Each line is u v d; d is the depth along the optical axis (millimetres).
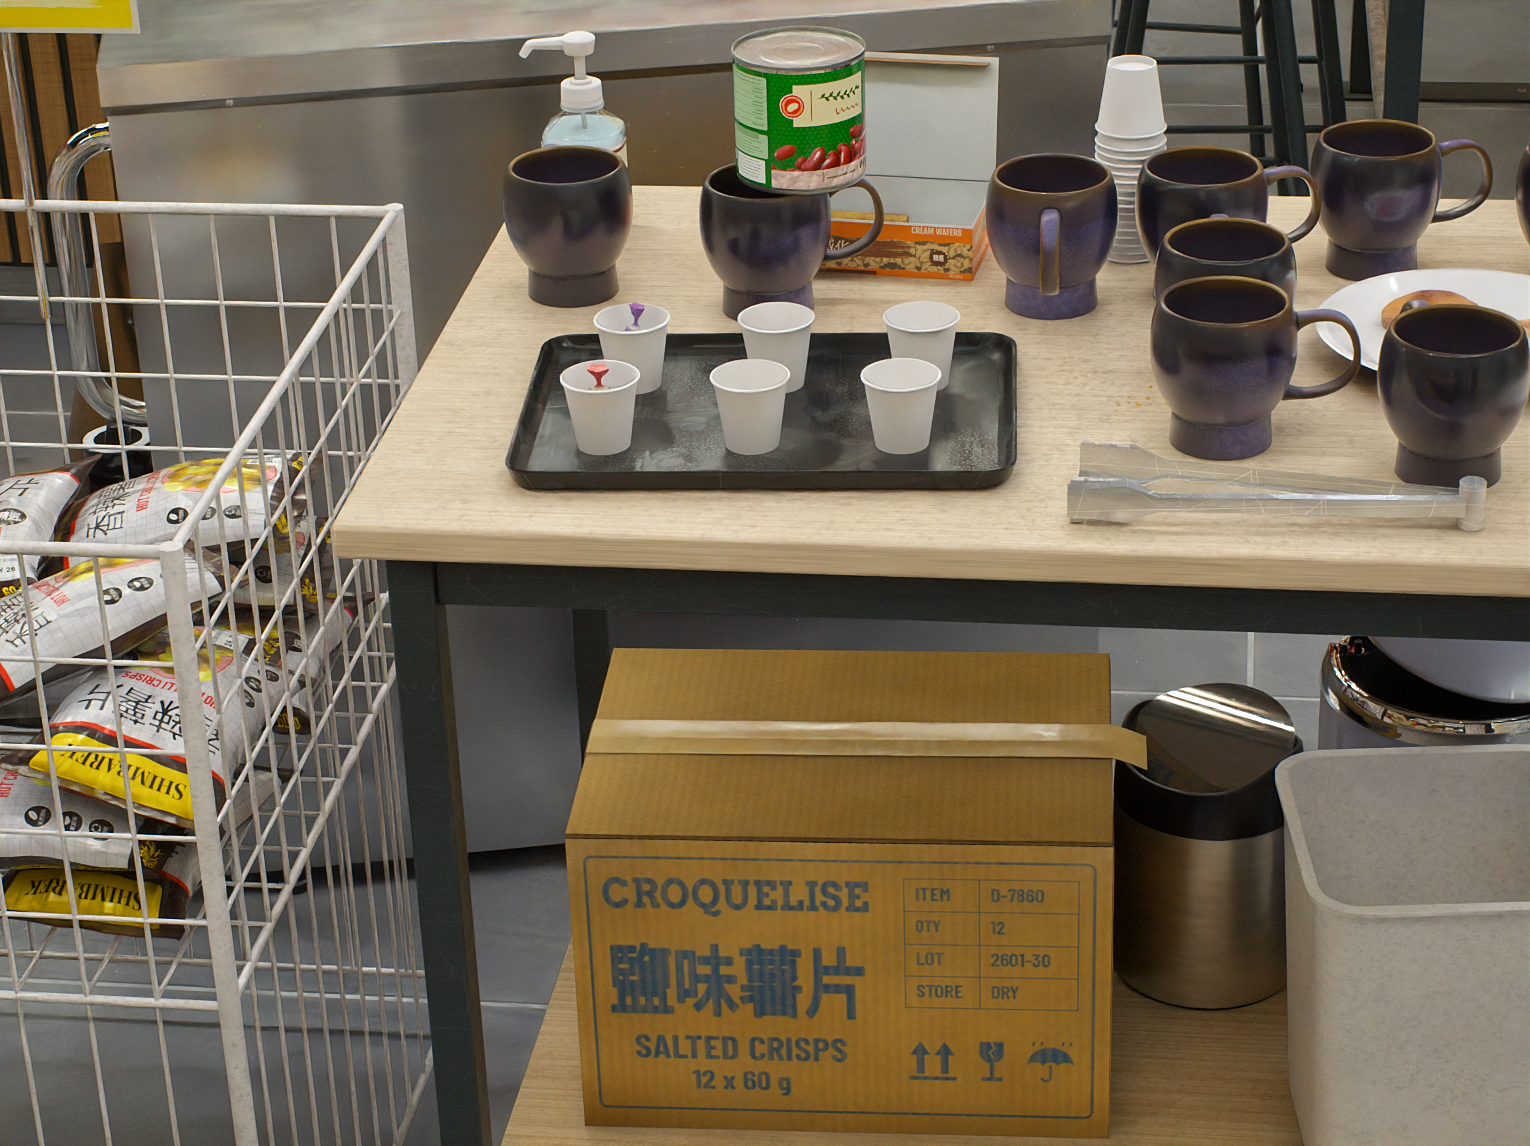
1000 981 2317
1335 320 2044
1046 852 2266
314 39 2795
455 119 2814
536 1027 2931
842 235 2353
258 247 2843
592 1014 2359
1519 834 2356
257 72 2770
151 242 2829
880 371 2094
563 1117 2415
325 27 2824
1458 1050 2213
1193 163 2308
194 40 2804
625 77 2814
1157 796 2440
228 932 2180
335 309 2402
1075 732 2390
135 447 2703
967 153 2401
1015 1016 2329
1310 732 3348
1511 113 4976
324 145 2810
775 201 2235
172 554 2050
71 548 2062
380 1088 2857
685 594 2051
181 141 2792
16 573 2447
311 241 2847
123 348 3447
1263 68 5201
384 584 3002
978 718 2415
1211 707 2502
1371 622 1995
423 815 2144
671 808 2317
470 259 2872
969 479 2032
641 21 2809
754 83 2215
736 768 2363
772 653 2515
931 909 2294
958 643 3104
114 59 2765
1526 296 2243
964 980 2319
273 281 2859
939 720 2414
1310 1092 2284
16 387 4243
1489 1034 2207
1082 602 2016
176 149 2795
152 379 2885
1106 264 2364
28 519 2502
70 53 4187
